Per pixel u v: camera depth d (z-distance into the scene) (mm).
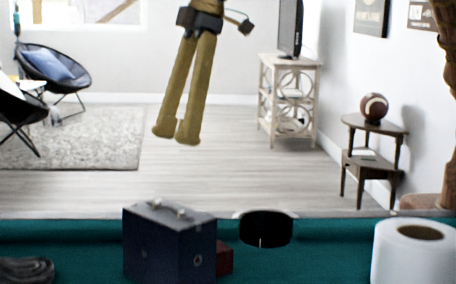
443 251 982
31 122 4546
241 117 6407
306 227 1250
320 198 3871
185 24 1053
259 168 4510
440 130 3007
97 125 5690
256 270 1128
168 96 1119
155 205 1061
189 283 1007
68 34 6800
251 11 6927
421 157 3227
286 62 4970
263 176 4310
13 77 5396
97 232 1215
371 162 3573
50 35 6784
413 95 3335
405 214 1335
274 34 7018
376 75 3919
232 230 1240
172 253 983
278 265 1153
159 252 1007
